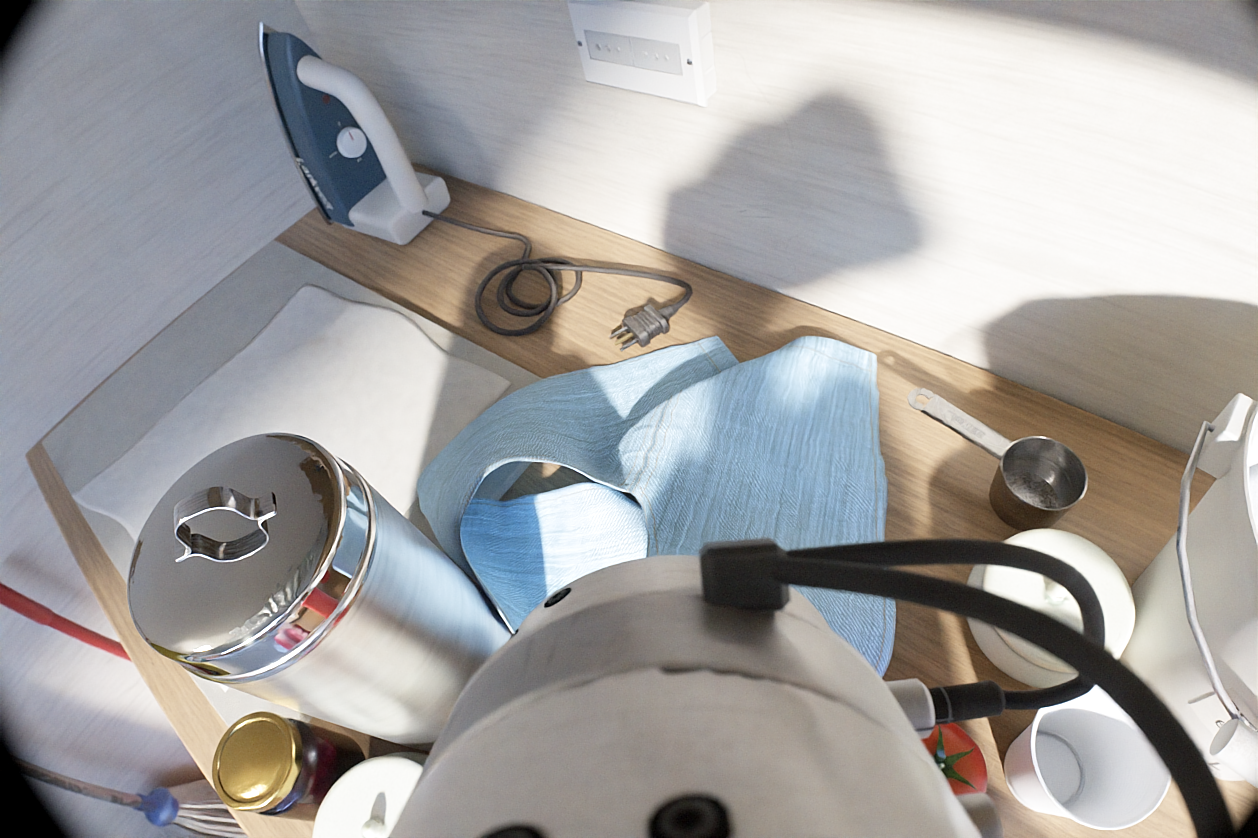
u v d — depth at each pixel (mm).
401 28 646
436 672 313
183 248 749
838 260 525
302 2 720
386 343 619
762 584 86
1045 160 360
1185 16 259
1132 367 421
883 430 487
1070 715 319
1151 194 332
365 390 585
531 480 510
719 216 573
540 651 82
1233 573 239
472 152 747
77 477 583
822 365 514
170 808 944
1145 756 277
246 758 328
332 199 710
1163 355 398
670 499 436
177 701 438
